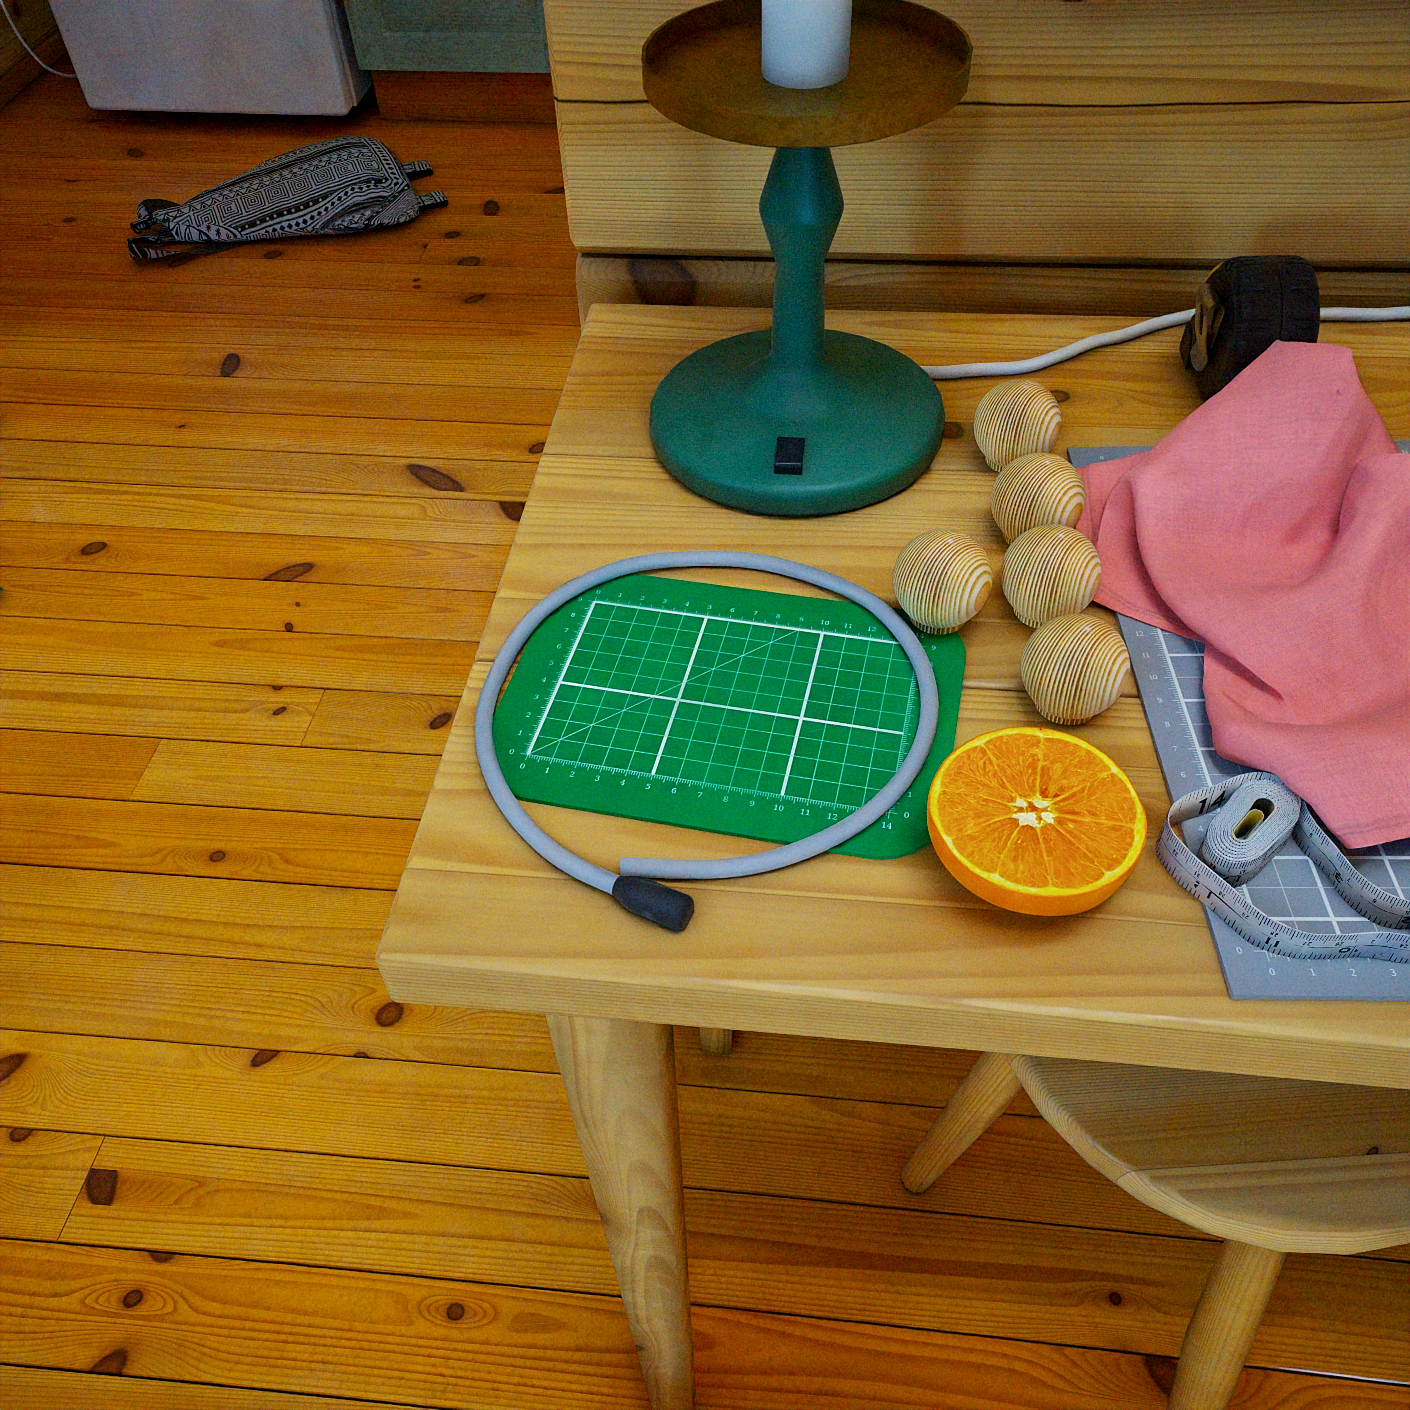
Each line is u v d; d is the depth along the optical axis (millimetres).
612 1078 567
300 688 1559
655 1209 674
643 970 429
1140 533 542
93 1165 1153
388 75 2648
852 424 602
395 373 2041
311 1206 1121
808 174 535
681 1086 1185
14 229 2414
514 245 2322
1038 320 704
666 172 696
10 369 2078
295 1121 1175
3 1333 1059
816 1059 1200
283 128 2701
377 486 1836
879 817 467
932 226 702
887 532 583
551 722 505
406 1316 1056
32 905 1351
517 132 2657
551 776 486
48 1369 1046
